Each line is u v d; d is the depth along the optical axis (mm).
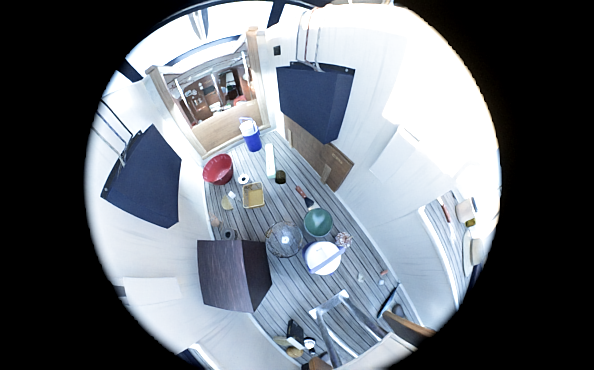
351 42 161
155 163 263
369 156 410
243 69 2737
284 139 1087
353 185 591
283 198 765
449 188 128
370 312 306
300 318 355
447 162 121
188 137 678
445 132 101
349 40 159
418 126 173
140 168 176
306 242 613
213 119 734
